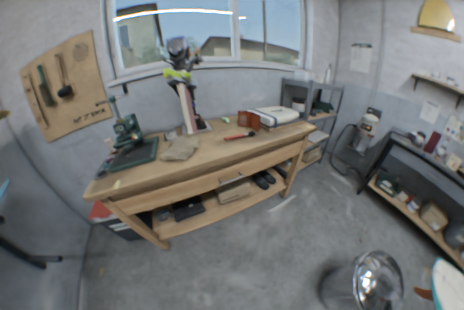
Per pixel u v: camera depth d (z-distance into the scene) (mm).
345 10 769
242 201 1085
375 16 496
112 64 545
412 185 658
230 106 1029
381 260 265
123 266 641
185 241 941
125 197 478
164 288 571
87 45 347
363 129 1116
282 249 836
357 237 726
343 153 1691
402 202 642
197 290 592
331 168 1617
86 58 384
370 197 1039
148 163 532
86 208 796
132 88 640
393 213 738
